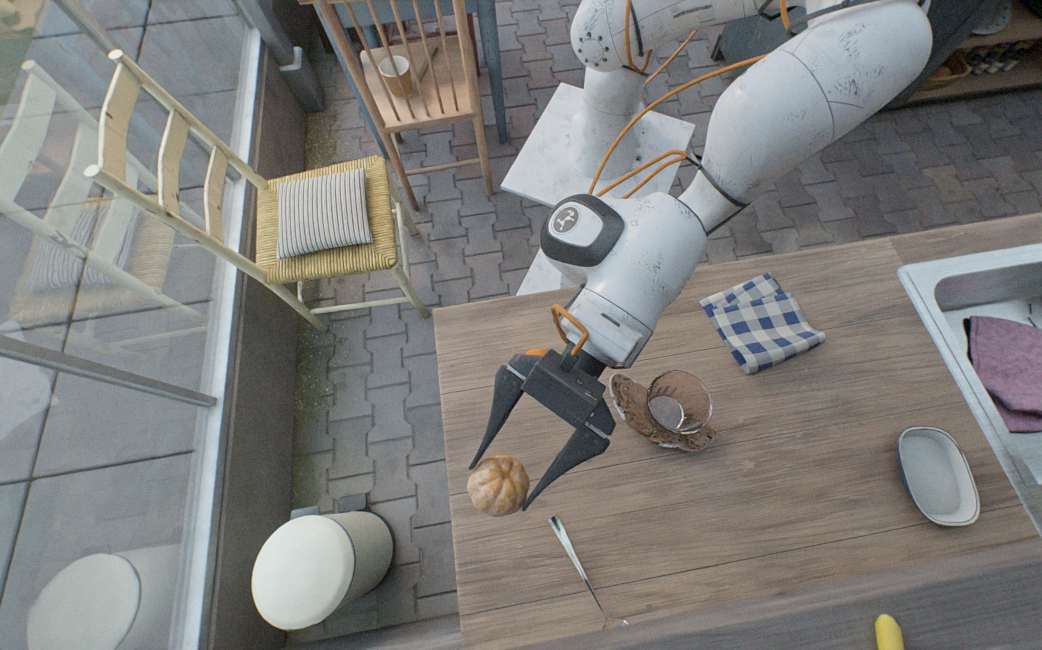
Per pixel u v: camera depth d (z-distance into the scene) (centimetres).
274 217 138.6
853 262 80.6
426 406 161.3
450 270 182.2
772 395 71.4
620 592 61.1
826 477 66.6
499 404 47.9
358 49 233.4
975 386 71.5
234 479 122.5
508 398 47.7
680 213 43.6
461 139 209.0
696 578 61.7
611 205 48.2
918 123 210.6
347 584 108.3
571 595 61.0
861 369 73.0
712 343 74.9
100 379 93.4
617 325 41.5
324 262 132.4
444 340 75.5
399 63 152.3
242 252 145.3
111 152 91.8
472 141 208.5
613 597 60.9
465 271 182.0
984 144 205.4
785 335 73.6
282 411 152.1
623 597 60.9
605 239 45.4
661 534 63.8
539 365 39.3
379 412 160.1
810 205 193.1
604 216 45.9
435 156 205.1
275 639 129.0
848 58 38.8
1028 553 23.0
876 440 68.6
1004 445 68.0
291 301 145.4
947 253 81.2
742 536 63.6
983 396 70.9
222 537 114.7
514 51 231.7
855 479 66.5
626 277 44.0
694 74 224.3
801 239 186.6
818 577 61.6
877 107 41.6
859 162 202.3
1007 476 66.5
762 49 187.9
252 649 118.8
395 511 147.4
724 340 74.9
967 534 63.5
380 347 169.5
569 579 61.8
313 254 133.5
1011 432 87.2
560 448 68.5
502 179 199.9
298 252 130.0
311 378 165.0
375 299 177.5
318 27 219.2
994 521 64.1
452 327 76.4
